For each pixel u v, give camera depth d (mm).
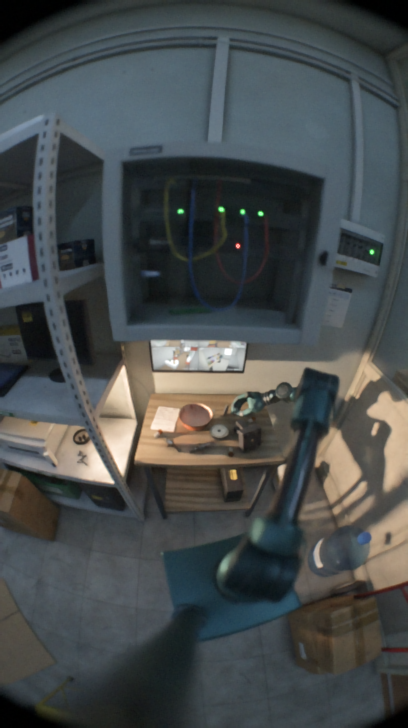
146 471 853
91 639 415
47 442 871
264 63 273
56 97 258
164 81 337
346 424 1278
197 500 1194
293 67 270
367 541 657
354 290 902
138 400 1183
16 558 666
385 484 840
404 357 1144
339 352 1092
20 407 626
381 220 699
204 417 985
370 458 1002
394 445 836
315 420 451
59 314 450
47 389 734
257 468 1582
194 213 483
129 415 1243
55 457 921
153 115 445
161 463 787
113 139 486
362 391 1141
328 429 456
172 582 385
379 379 973
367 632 279
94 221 678
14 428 855
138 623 586
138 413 1237
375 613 345
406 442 758
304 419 465
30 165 345
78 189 586
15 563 633
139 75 294
